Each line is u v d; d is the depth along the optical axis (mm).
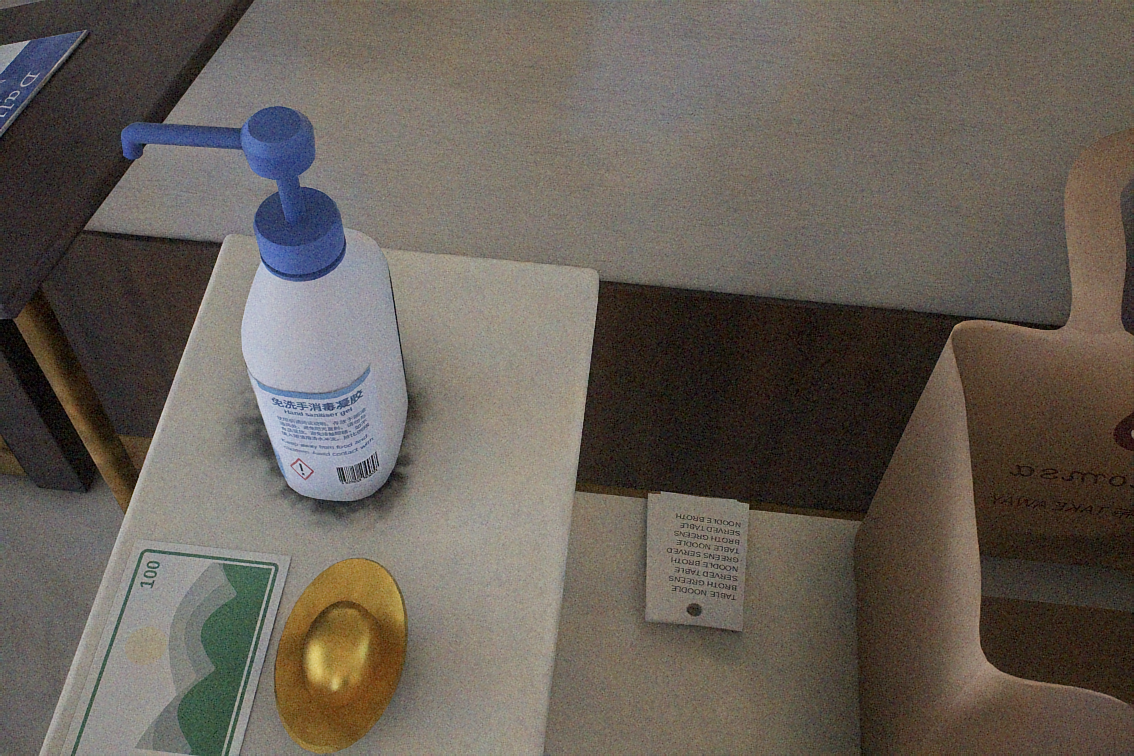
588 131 1187
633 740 755
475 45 1115
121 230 1388
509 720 547
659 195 1248
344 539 597
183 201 1336
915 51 1068
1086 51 1048
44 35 931
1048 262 1266
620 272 1353
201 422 633
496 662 562
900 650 678
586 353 666
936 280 1308
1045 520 791
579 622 799
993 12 1027
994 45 1054
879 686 720
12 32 962
